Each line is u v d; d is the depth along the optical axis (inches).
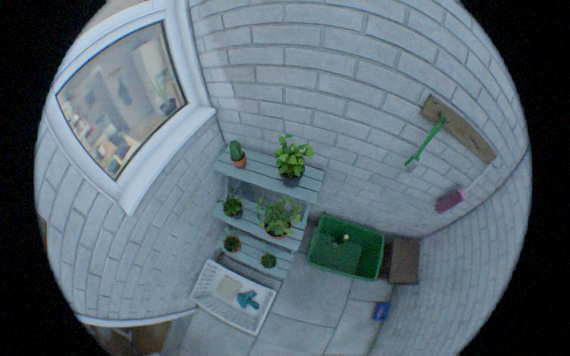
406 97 13.04
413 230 34.87
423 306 19.32
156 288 19.62
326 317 35.66
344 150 24.39
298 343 30.12
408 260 31.56
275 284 43.27
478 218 14.04
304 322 35.13
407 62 9.76
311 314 36.73
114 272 10.33
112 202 11.60
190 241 31.04
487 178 10.42
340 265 46.09
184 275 29.67
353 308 36.52
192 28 13.10
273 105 22.28
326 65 14.62
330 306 37.97
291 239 31.72
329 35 11.42
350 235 47.02
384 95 14.54
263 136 29.06
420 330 13.53
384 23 7.55
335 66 14.30
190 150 25.14
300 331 33.06
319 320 35.19
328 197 37.66
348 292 40.31
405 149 18.59
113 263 10.60
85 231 6.50
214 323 33.14
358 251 48.47
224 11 10.92
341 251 48.98
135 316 11.31
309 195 26.38
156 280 20.00
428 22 4.18
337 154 25.57
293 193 26.63
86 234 6.59
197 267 35.59
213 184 35.57
